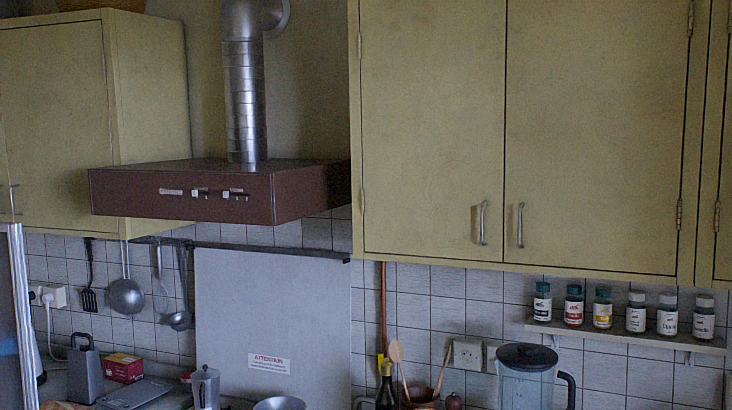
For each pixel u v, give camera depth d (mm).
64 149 1938
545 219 1357
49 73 1918
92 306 2400
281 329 2001
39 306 2571
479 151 1397
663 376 1605
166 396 2157
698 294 1545
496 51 1351
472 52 1373
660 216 1263
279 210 1492
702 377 1568
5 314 1585
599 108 1281
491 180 1395
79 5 1912
